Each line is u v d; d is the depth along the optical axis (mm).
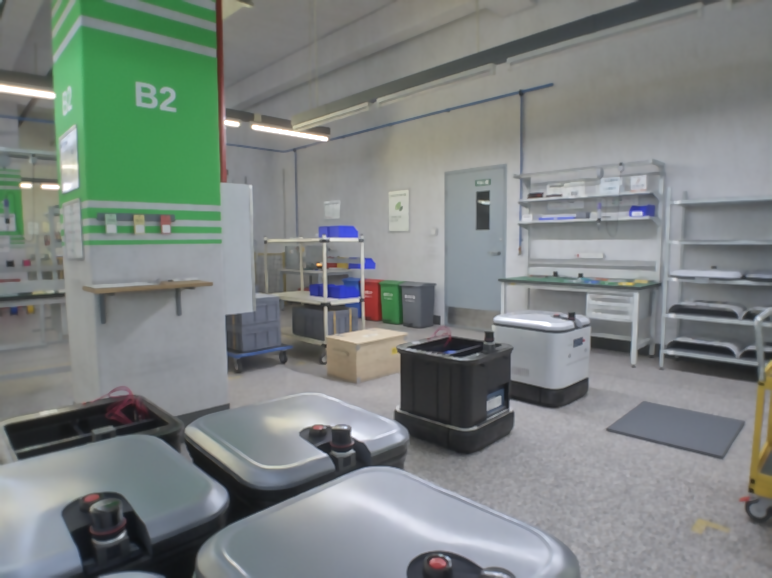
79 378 2844
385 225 7482
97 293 2218
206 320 2873
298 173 9042
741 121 4145
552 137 5439
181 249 2743
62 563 839
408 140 7010
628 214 4914
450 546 866
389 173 7337
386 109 7280
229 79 9627
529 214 5640
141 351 2626
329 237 4833
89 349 2592
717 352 4074
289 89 9062
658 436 2777
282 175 9396
